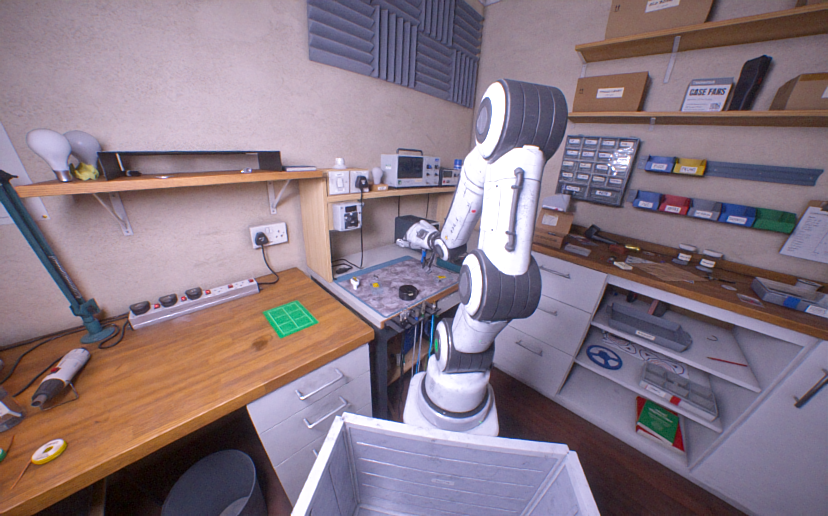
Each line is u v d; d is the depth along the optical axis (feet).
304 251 3.945
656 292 2.927
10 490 1.032
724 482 2.720
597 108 3.642
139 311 2.266
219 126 2.613
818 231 2.649
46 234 1.908
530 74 4.688
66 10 1.604
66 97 1.755
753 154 2.933
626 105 3.367
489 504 2.088
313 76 3.133
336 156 3.794
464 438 1.748
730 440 2.609
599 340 4.411
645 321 3.640
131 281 2.461
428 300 3.245
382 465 2.045
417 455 1.879
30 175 1.746
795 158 2.681
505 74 5.023
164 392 1.670
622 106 3.405
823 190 2.582
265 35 2.596
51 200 1.873
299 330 2.489
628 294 4.192
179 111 2.318
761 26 2.363
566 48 4.130
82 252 2.114
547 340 4.136
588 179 4.509
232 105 2.630
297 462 2.423
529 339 4.383
